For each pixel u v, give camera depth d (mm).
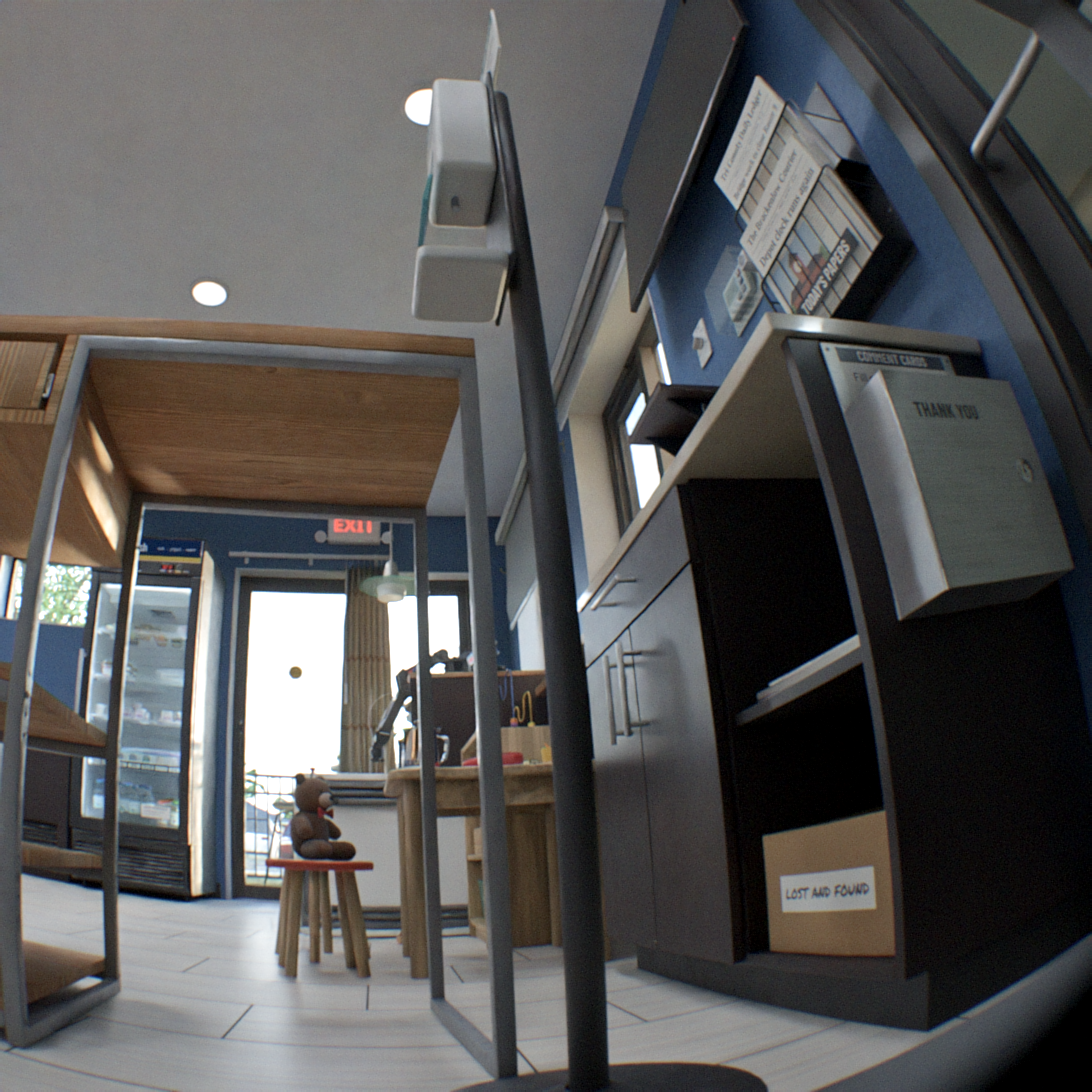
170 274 2994
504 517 4363
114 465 1241
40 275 2907
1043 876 517
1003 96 773
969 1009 451
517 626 4379
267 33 2095
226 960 1451
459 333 3436
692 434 1087
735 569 1079
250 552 4630
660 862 1085
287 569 4700
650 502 1257
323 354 1048
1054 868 521
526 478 3960
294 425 1224
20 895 622
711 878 895
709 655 1016
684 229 2032
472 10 2076
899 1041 452
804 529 1125
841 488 750
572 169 2647
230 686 4271
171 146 2438
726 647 1013
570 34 2155
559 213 2834
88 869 1013
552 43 2186
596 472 3205
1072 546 698
